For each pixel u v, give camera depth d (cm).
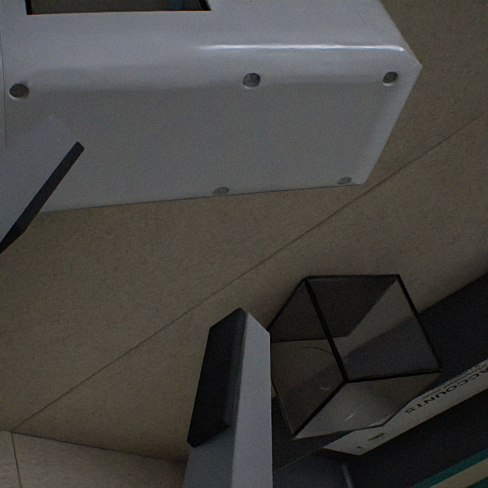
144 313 45.5
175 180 25.0
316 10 23.7
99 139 22.4
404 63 24.0
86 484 56.4
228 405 11.7
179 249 41.2
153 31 21.2
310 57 22.7
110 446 60.6
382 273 50.6
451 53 34.9
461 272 54.3
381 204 43.7
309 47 22.7
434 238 48.9
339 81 23.5
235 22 22.4
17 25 20.1
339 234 45.0
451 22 33.2
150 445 63.0
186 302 45.9
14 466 51.3
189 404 58.4
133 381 52.4
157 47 21.0
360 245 46.8
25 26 20.2
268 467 11.3
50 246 37.5
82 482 56.2
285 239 43.6
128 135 22.7
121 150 23.1
